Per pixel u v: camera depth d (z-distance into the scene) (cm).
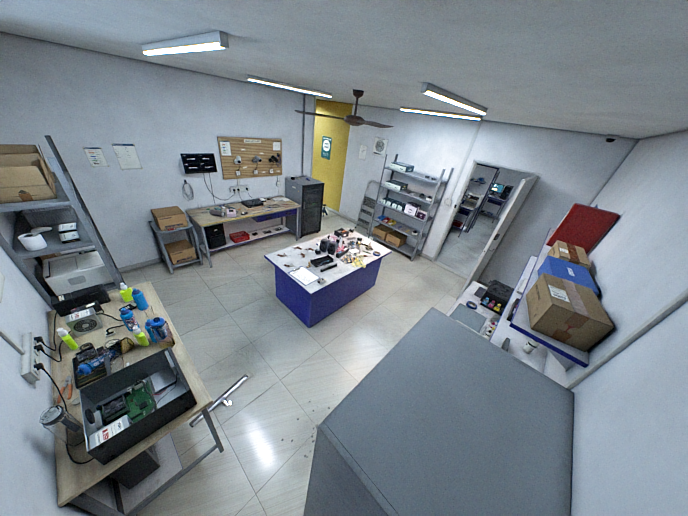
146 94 272.9
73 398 133.9
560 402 84.1
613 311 97.5
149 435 124.3
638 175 182.4
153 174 311.8
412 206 442.2
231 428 197.7
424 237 464.4
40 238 170.8
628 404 62.7
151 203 325.0
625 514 47.4
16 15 116.9
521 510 58.1
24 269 167.1
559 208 325.3
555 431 75.3
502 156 350.3
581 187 304.0
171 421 130.9
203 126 326.7
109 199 292.1
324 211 616.4
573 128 259.5
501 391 84.7
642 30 41.4
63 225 197.2
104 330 172.2
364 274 335.1
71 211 202.6
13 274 154.5
